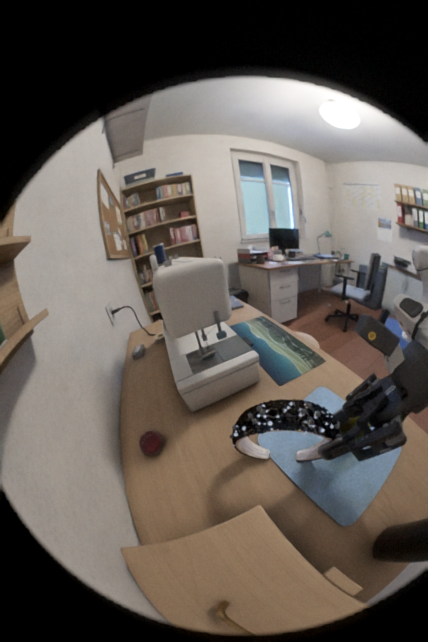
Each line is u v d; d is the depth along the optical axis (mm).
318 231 2527
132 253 1372
